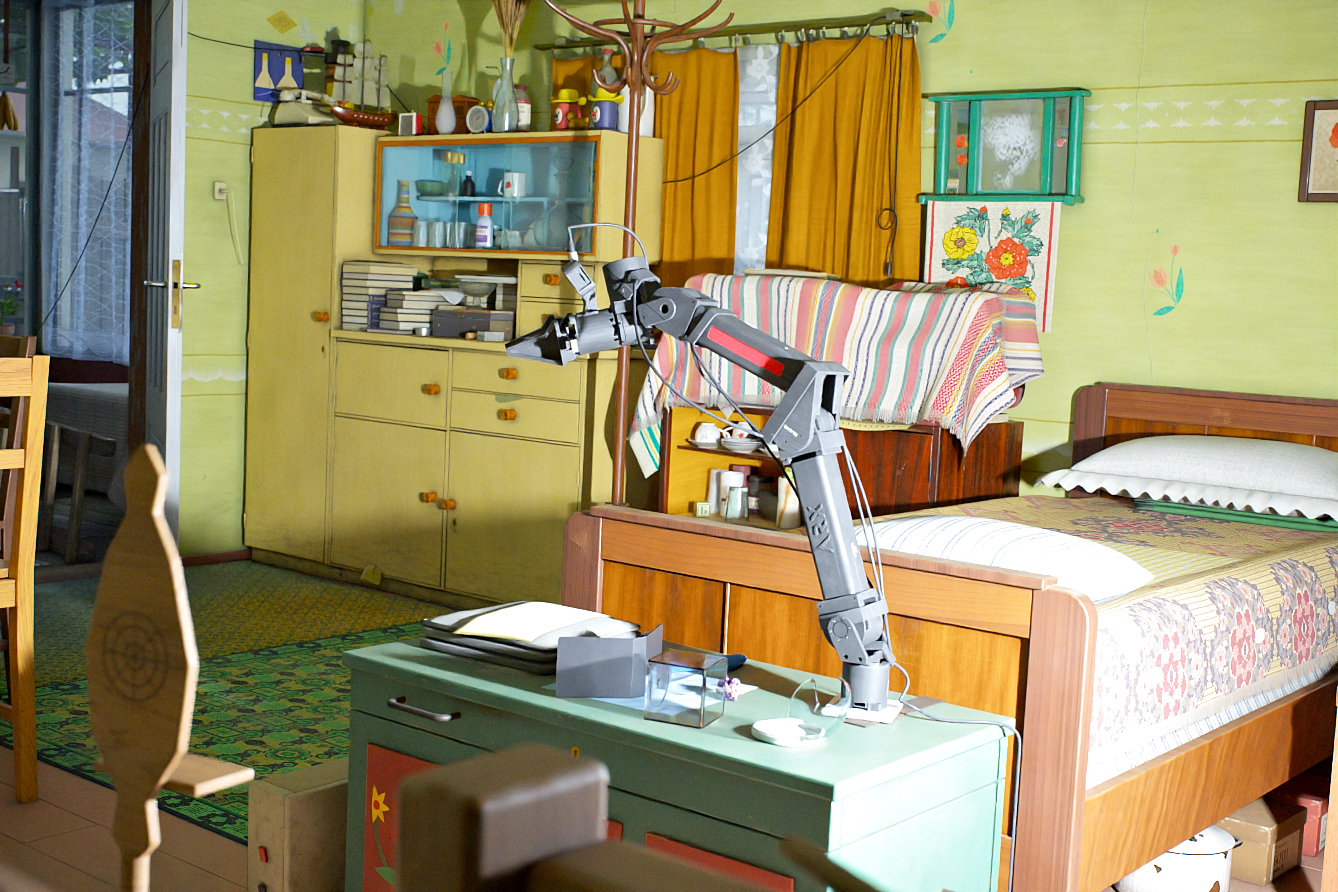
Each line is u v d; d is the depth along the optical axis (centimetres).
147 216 551.9
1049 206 429.6
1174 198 416.6
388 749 231.7
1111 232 427.7
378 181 553.4
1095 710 232.6
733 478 457.6
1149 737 247.6
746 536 254.3
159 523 111.3
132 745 113.2
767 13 492.8
